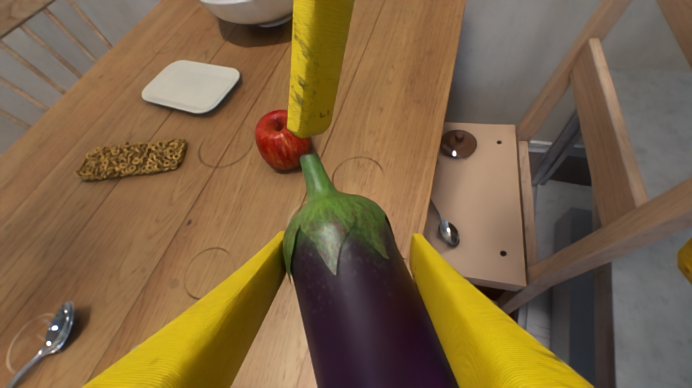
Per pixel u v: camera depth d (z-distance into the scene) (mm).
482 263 596
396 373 64
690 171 506
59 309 350
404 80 478
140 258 392
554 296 798
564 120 921
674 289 425
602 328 442
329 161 419
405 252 333
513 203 649
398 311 70
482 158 721
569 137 801
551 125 950
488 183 684
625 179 382
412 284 78
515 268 581
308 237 75
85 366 331
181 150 471
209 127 504
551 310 796
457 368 52
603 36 508
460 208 665
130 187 463
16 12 738
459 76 898
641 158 534
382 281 71
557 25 709
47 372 335
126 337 340
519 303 680
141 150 482
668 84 604
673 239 458
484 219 642
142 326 343
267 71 557
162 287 364
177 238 398
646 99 595
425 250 80
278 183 415
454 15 543
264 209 397
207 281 358
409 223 350
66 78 1519
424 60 494
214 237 388
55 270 407
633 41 692
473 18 750
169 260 382
